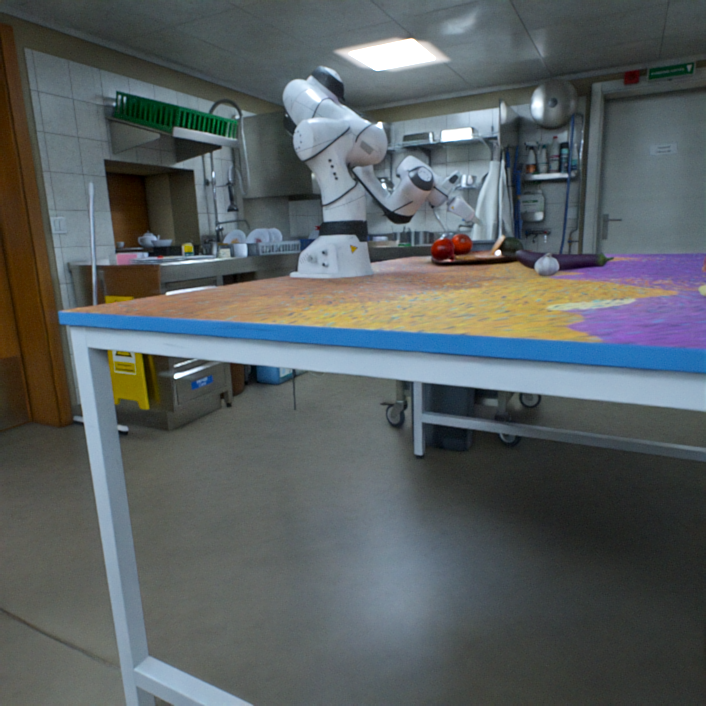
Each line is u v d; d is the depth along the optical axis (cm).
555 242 445.2
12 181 274.5
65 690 124.1
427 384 249.3
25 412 305.9
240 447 263.5
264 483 224.3
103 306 92.7
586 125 418.1
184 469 240.7
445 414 235.7
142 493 219.3
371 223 517.6
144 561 172.9
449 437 250.2
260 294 102.7
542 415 292.9
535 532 181.3
